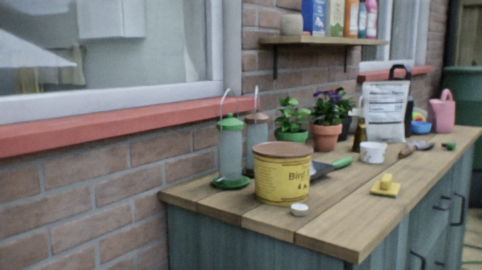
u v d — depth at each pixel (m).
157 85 1.198
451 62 3.593
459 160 1.658
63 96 0.954
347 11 1.719
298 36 1.290
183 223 1.085
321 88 1.812
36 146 0.781
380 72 2.332
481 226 2.947
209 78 1.378
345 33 1.738
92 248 0.963
